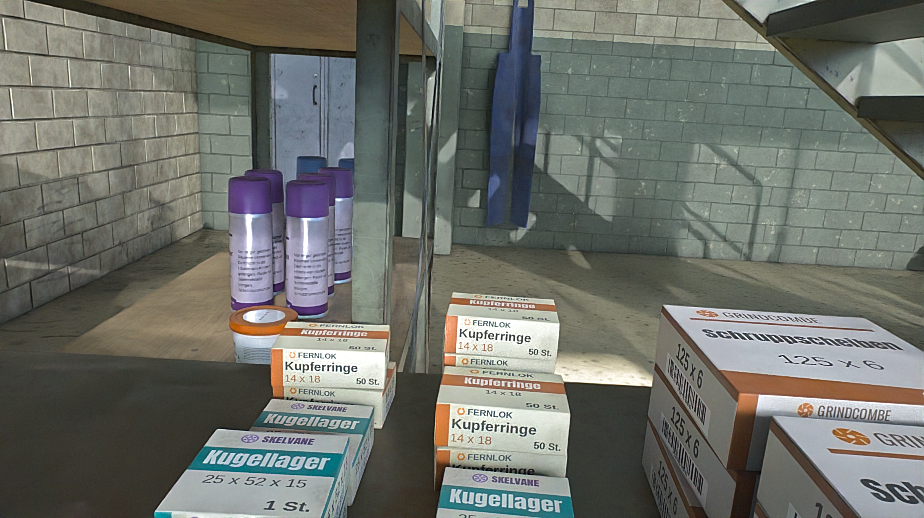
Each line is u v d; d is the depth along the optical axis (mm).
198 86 4047
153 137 3534
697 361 354
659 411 420
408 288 1194
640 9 3917
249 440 346
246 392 531
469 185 4180
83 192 2903
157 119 3553
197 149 4108
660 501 401
